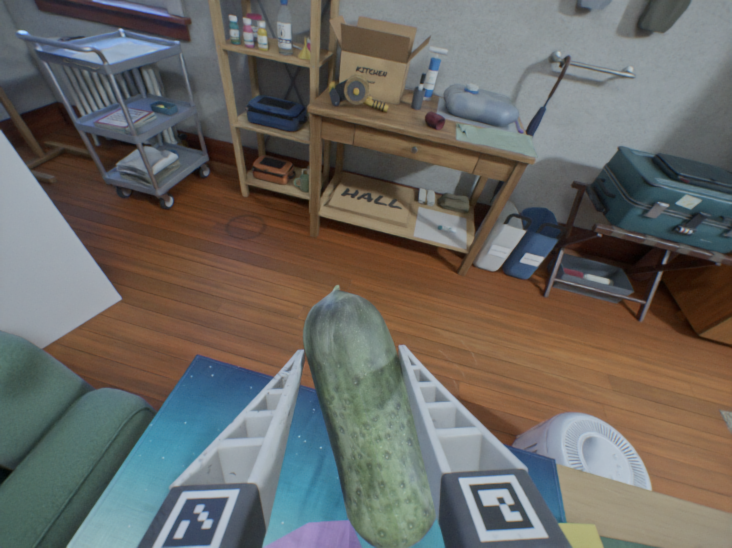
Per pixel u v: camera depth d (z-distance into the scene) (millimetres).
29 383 478
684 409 1374
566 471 454
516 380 1366
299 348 1337
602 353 1530
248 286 1529
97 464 513
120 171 1790
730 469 1216
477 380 1342
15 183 904
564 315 1672
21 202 936
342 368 160
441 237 1708
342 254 1772
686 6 1186
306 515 379
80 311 1253
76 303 1224
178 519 84
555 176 1802
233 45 1427
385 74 1369
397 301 1588
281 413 127
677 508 438
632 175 1313
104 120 1518
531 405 1295
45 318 1151
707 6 1204
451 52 1506
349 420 158
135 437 574
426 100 1552
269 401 143
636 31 1303
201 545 78
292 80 1746
